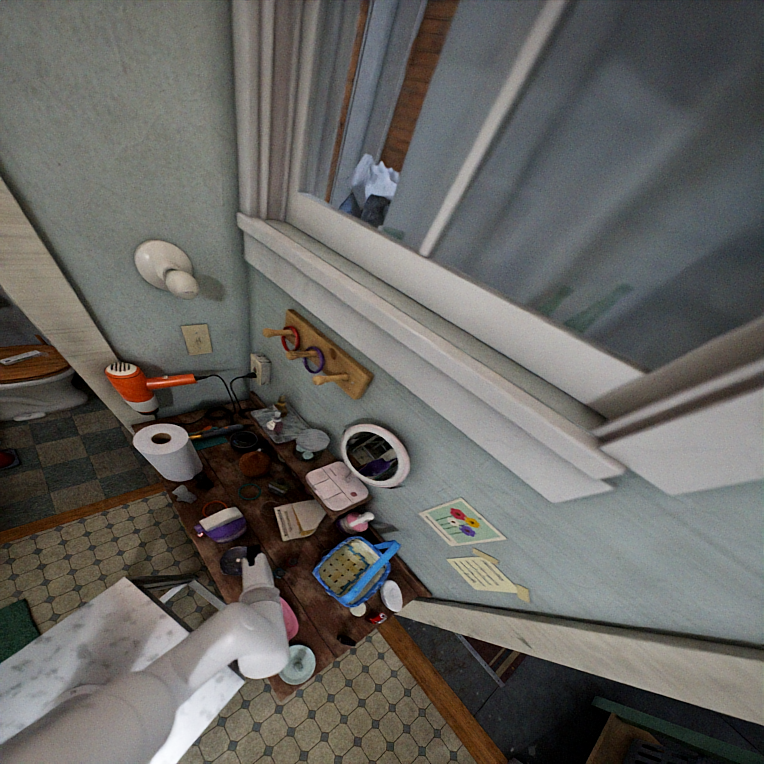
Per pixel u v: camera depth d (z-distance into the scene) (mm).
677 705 1432
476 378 320
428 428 453
